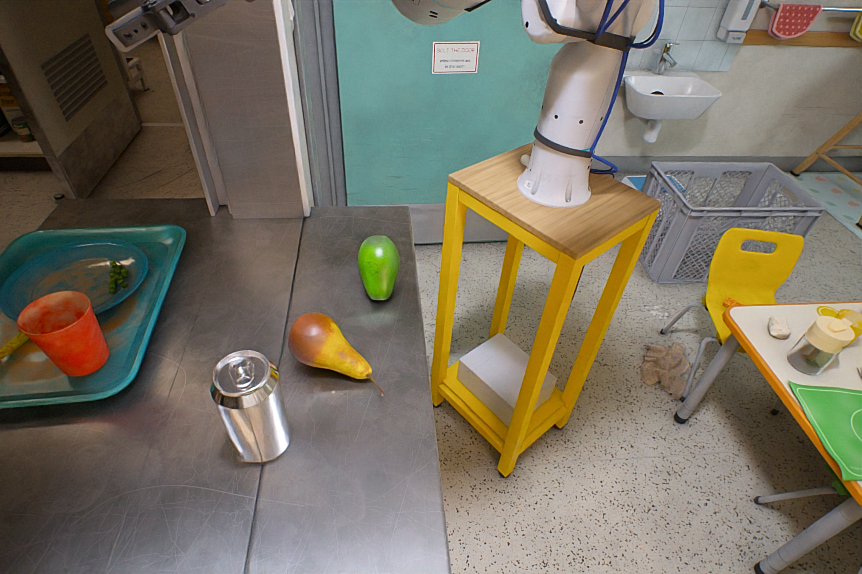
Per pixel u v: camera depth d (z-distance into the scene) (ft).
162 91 11.666
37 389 1.947
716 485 4.983
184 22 1.360
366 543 1.594
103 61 8.766
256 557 1.547
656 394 5.791
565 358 6.134
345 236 2.815
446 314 4.471
